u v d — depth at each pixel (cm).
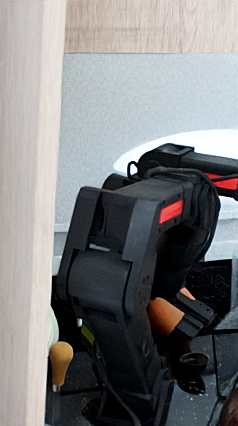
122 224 91.2
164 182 104.3
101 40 117.6
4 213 91.7
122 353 99.3
